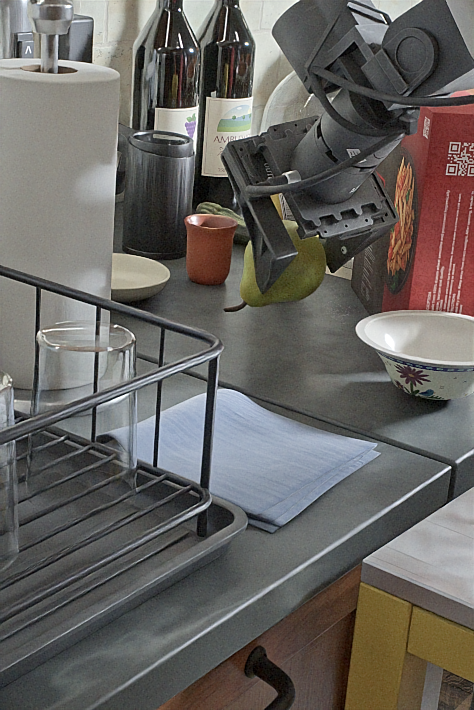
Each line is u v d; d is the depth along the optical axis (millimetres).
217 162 1494
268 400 999
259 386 1020
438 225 1051
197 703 753
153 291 1168
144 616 696
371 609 789
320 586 786
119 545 758
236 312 1186
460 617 750
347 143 931
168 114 1384
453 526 833
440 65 859
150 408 962
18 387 946
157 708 717
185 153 1299
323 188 980
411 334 1059
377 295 1178
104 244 938
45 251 909
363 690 808
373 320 1043
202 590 726
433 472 895
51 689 629
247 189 964
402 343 1053
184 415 914
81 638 663
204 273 1247
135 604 694
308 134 974
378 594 783
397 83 869
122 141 1320
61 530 708
